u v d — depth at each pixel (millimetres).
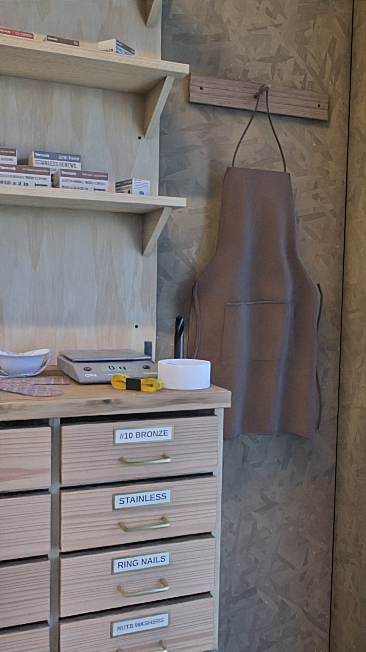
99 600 1090
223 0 1556
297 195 1672
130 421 1090
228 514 1660
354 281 1696
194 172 1559
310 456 1743
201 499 1150
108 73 1335
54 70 1324
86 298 1466
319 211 1700
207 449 1147
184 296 1571
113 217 1477
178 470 1129
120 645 1110
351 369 1710
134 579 1112
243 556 1686
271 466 1699
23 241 1404
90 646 1090
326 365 1743
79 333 1465
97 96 1443
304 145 1669
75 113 1427
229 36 1569
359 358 1677
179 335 1275
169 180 1536
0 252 1388
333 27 1678
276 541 1721
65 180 1283
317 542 1772
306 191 1681
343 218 1730
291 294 1609
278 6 1613
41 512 1042
